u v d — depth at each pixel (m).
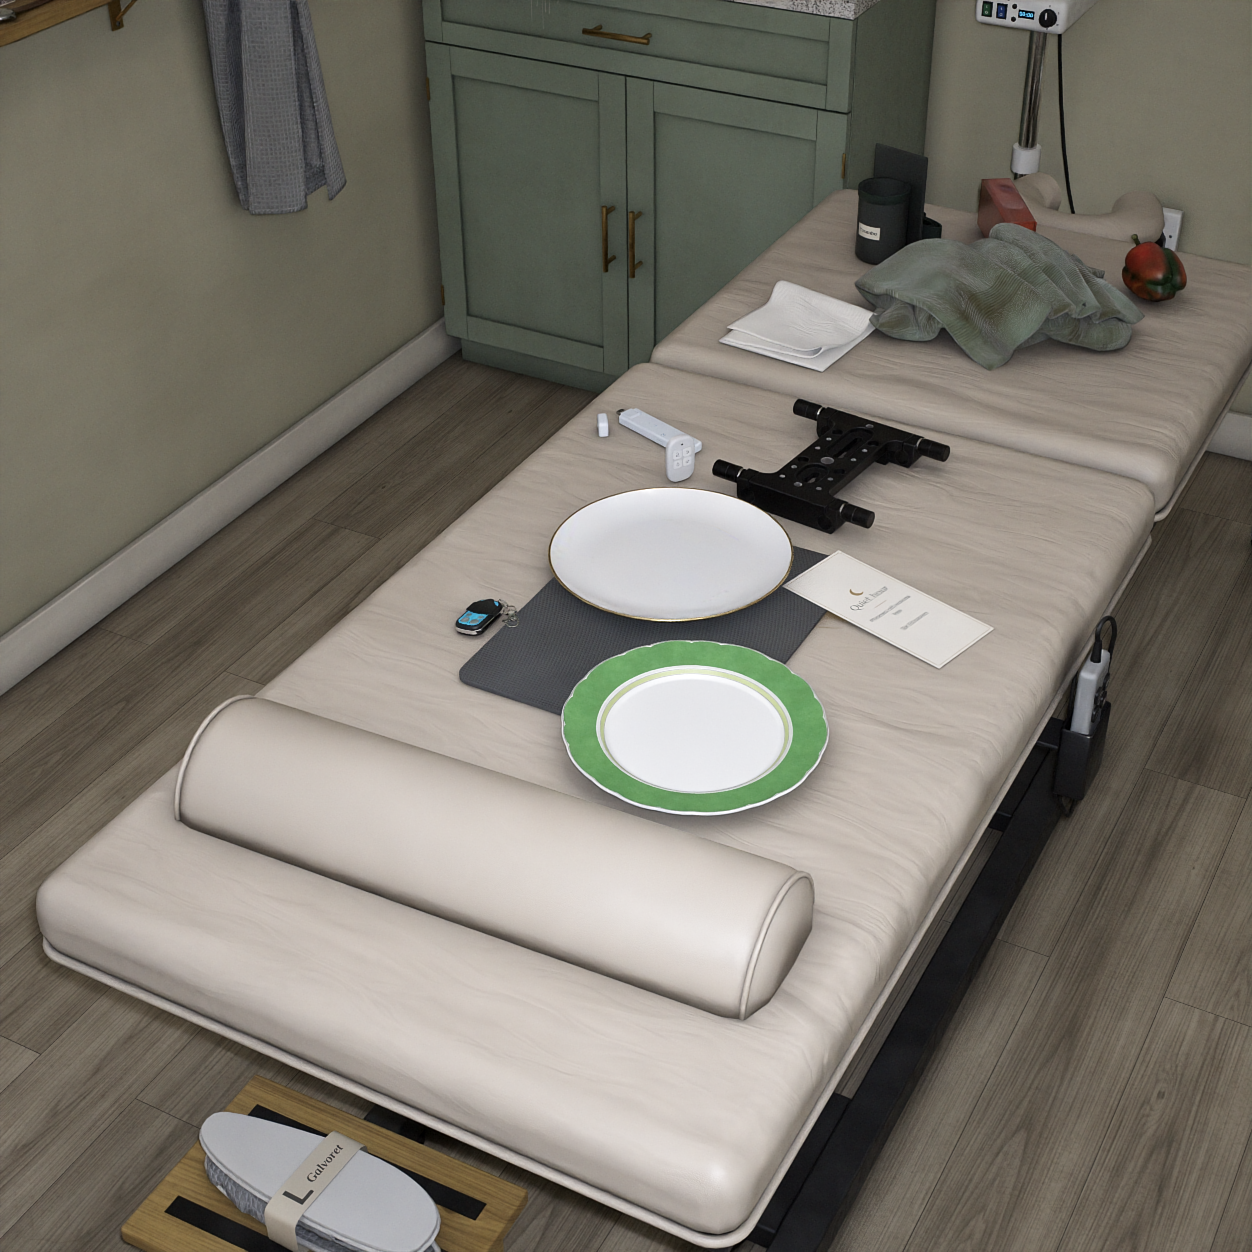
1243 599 3.253
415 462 3.657
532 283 3.754
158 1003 1.687
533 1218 2.225
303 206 3.178
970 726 1.878
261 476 3.530
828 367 2.502
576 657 1.970
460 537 2.171
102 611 3.228
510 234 3.717
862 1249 2.186
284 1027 1.607
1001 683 1.936
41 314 2.929
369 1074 1.581
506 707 1.911
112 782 2.882
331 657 1.983
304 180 3.161
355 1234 1.923
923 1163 2.285
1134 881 2.683
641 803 1.752
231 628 3.210
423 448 3.701
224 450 3.432
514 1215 2.022
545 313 3.777
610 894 1.596
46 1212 2.239
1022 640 1.996
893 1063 2.319
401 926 1.657
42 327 2.939
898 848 1.733
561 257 3.687
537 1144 1.515
